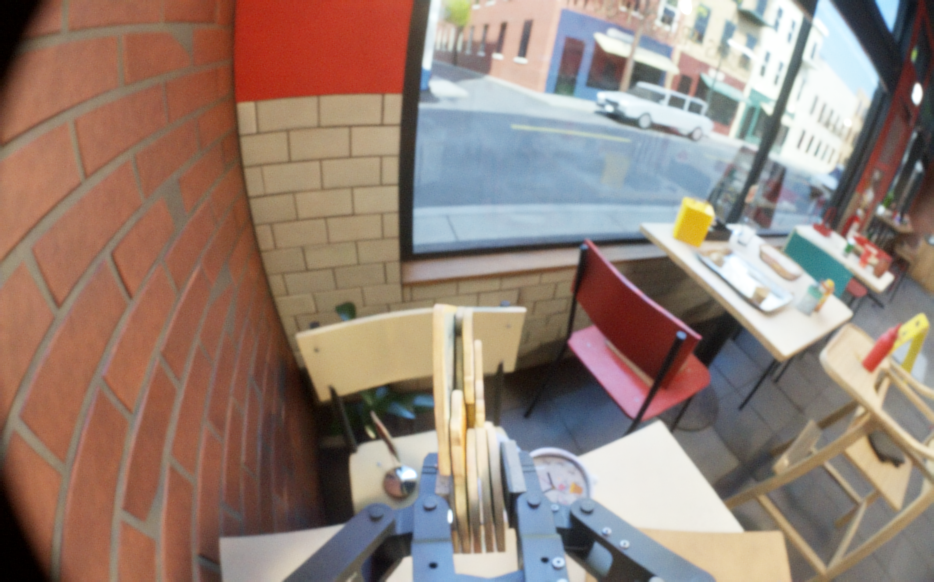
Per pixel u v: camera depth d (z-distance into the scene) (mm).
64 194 103
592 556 105
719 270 1102
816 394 1753
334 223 803
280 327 872
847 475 1265
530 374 1544
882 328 2738
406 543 94
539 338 1467
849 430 825
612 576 92
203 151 404
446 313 141
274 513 489
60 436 75
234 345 523
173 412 271
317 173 709
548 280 1283
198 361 367
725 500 1109
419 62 739
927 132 3309
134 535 121
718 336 1348
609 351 1104
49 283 90
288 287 832
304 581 59
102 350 157
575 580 336
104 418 139
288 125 609
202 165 403
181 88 290
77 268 128
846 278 1354
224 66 422
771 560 359
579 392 1513
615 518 104
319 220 777
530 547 85
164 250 300
